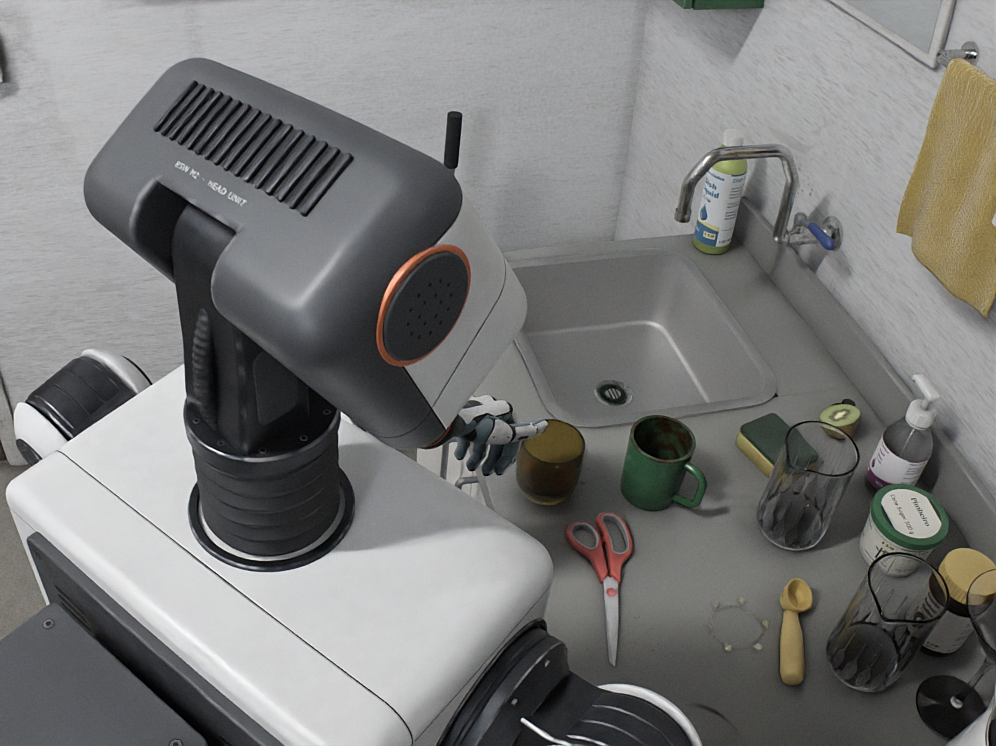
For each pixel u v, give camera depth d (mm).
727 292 1411
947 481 1005
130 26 1818
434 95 1940
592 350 1529
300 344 344
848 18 1168
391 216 342
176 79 441
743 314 1363
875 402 1158
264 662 443
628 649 933
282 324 346
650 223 1960
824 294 1275
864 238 1199
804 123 1322
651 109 1886
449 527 501
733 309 1376
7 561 2230
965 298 921
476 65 1904
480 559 482
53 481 555
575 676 487
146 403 605
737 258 1482
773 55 1384
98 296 2199
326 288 341
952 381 1026
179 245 419
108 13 1800
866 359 1175
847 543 999
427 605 462
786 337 1310
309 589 476
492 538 493
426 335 366
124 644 507
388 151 356
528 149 2027
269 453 449
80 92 1895
